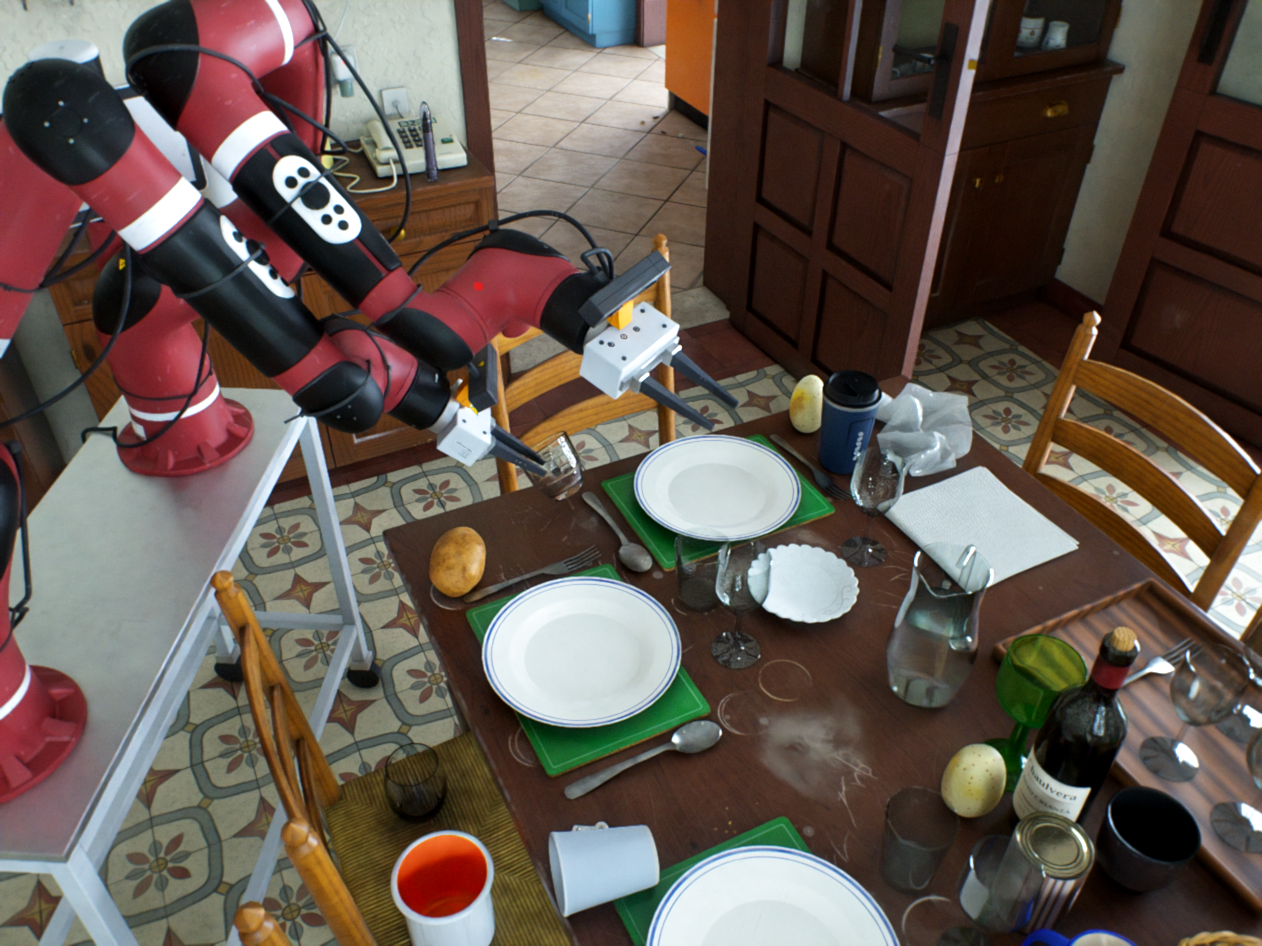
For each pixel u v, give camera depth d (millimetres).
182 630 1377
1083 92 3095
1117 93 3157
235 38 1129
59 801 1174
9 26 2148
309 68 1255
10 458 1120
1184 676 1321
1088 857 1009
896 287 2670
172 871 1933
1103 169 3277
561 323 1197
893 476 1636
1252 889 1097
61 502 1574
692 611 1408
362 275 1144
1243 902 1082
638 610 1377
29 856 1126
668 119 4929
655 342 1191
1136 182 3183
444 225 2471
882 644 1364
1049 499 1595
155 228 1047
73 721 1247
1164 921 1073
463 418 1388
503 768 1211
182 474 1623
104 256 1458
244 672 1195
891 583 1452
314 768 1476
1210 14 2593
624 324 1188
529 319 1225
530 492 1599
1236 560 1580
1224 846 1136
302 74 1260
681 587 1443
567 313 1191
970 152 3028
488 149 2755
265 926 924
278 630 2399
